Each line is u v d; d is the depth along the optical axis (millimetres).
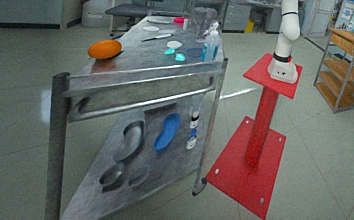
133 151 657
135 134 744
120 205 531
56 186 408
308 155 1075
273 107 881
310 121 1376
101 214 503
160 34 759
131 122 791
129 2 2193
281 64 818
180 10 2696
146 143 723
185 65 533
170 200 699
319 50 3409
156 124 815
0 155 688
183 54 650
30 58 1201
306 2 4253
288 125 1270
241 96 1435
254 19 3436
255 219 716
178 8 2669
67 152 756
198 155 734
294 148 1096
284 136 1151
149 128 787
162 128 804
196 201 719
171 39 742
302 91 1774
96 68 458
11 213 563
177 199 708
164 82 517
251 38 2954
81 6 1821
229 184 801
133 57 547
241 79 1675
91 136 842
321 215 793
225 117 1180
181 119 878
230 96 1397
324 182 942
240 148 984
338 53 2984
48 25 1589
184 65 531
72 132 836
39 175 664
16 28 1471
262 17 3828
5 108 855
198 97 1057
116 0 1842
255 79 747
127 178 597
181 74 533
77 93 382
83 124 884
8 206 574
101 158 631
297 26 757
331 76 1899
